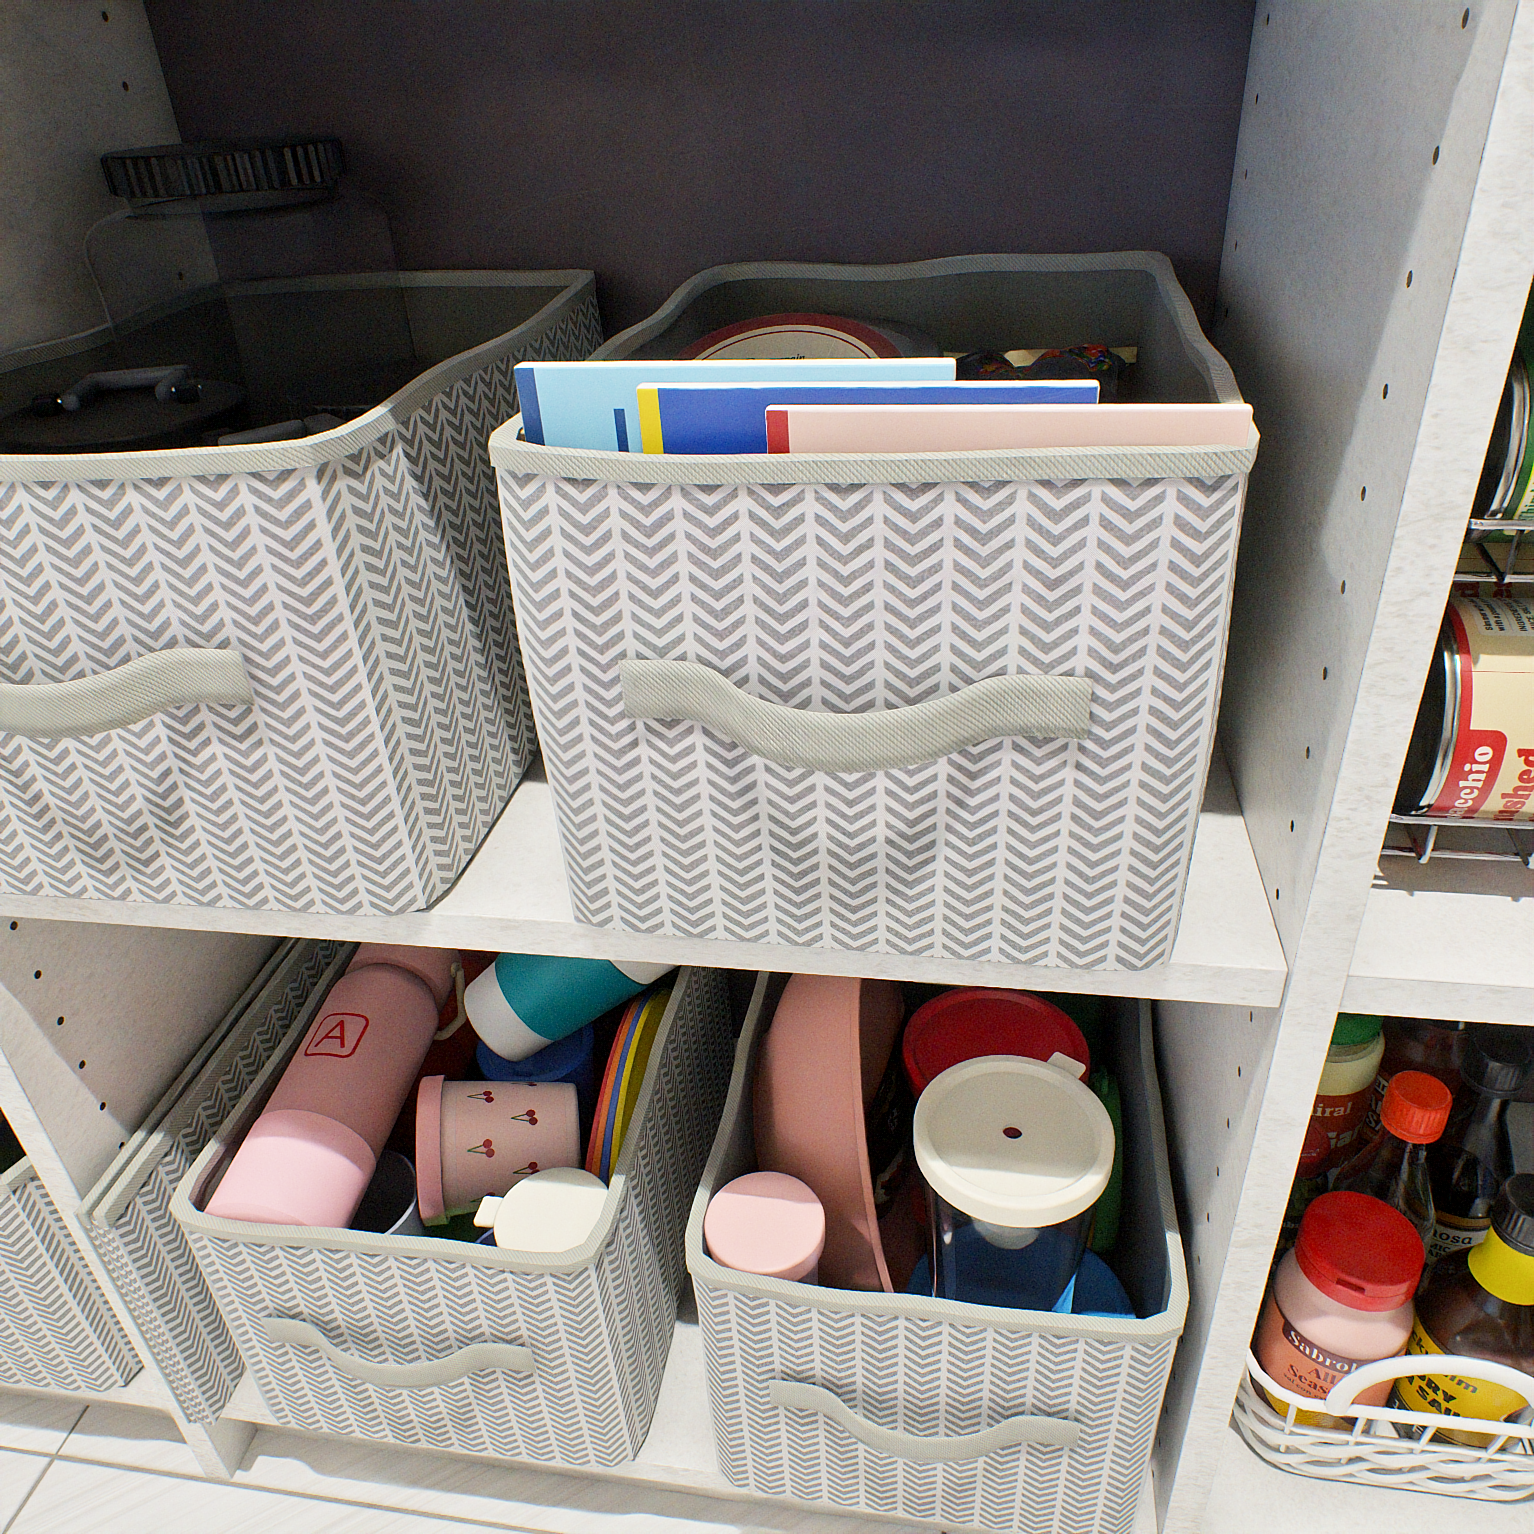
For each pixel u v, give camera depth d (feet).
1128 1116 2.545
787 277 2.166
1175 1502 2.062
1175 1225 1.957
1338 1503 2.182
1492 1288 2.028
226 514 1.318
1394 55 1.207
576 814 1.470
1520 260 1.008
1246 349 1.848
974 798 1.336
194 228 2.316
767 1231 1.987
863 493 1.168
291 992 2.627
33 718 1.440
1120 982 1.501
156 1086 2.315
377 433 1.393
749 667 1.297
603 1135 2.349
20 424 1.771
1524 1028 2.836
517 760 1.877
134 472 1.306
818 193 2.135
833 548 1.205
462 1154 2.301
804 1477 2.180
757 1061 2.445
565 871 1.554
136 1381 2.508
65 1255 2.297
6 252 1.878
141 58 2.154
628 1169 2.118
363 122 2.198
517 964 2.499
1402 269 1.156
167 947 2.329
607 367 1.232
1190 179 2.029
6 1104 2.010
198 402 1.831
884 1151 2.479
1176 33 1.925
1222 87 1.953
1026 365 2.123
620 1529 2.488
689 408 1.217
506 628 1.790
